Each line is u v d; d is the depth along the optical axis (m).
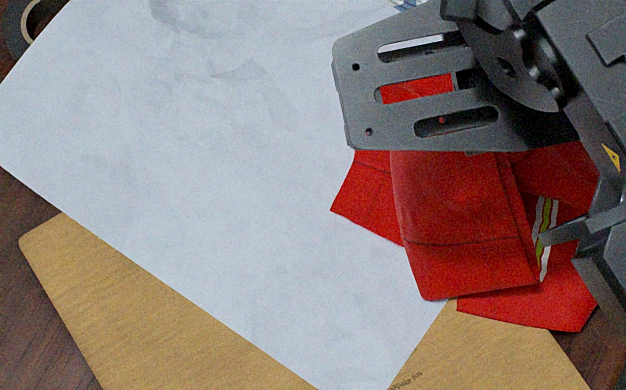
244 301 0.670
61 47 0.712
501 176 0.593
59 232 0.686
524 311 0.666
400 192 0.645
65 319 0.666
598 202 0.371
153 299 0.670
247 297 0.671
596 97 0.340
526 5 0.393
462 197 0.610
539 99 0.369
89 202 0.692
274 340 0.662
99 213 0.690
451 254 0.639
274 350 0.660
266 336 0.663
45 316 0.674
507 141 0.460
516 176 0.639
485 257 0.636
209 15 0.742
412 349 0.661
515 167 0.635
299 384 0.653
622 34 0.339
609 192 0.372
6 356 0.665
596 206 0.371
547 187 0.645
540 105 0.373
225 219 0.688
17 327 0.671
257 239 0.684
